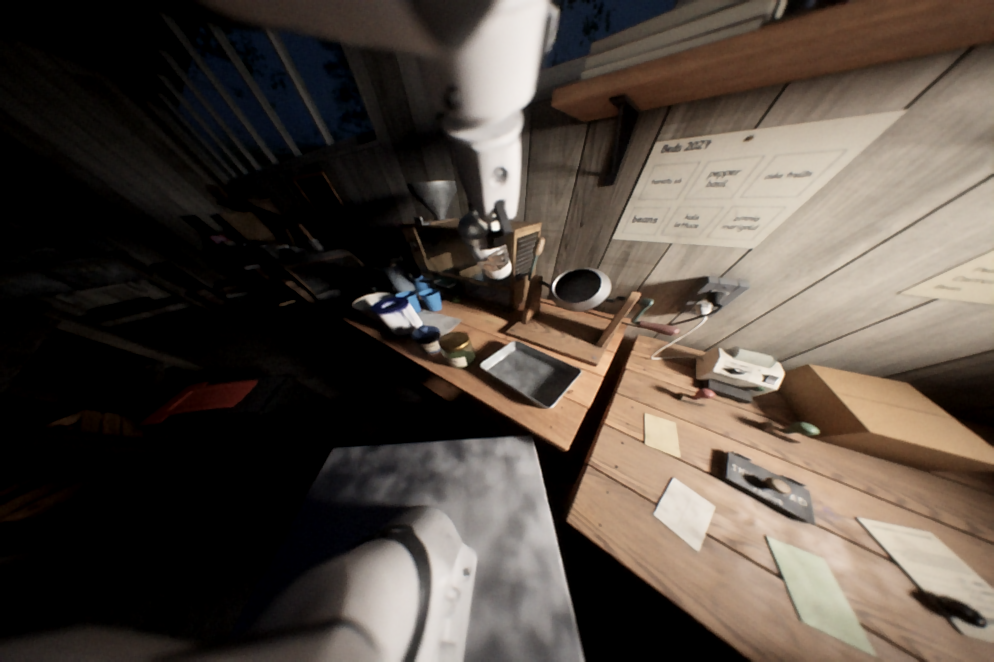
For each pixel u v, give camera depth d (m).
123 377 1.240
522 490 0.337
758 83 0.270
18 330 0.818
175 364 1.438
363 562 0.163
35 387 1.111
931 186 0.272
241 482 0.931
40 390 1.114
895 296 0.352
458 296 0.797
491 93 0.134
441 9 0.067
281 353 1.708
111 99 1.695
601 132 0.400
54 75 1.522
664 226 0.451
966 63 0.218
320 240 1.604
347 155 0.829
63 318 1.067
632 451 0.381
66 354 1.828
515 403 0.411
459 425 1.111
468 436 1.059
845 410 0.357
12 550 0.653
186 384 1.456
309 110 0.804
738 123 0.315
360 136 0.761
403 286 0.741
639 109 0.344
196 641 0.597
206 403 0.799
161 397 1.133
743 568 0.262
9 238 1.653
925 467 0.330
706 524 0.295
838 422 0.359
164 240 2.195
